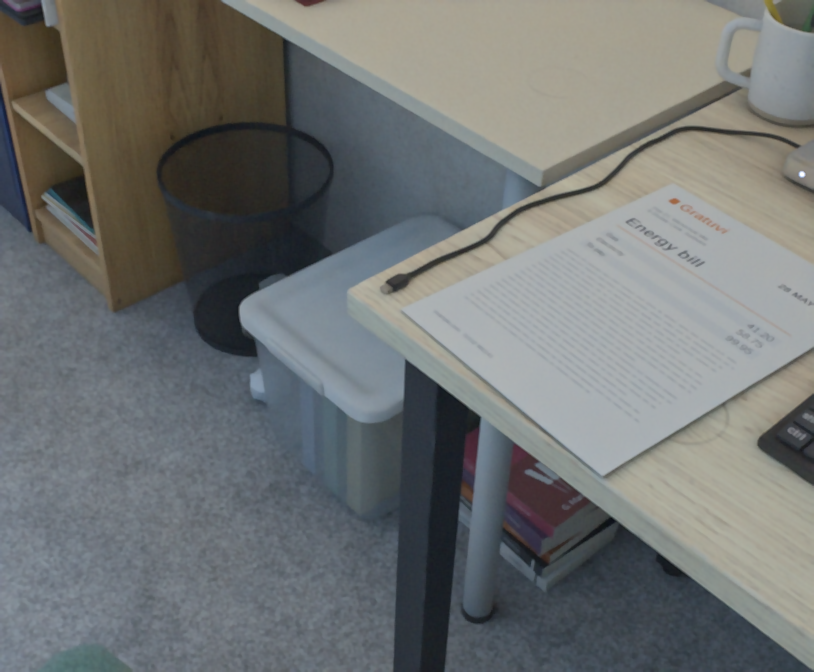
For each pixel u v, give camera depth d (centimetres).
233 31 186.9
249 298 162.9
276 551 161.9
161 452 175.7
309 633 151.8
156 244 199.0
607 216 96.1
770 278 89.9
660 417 77.7
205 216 171.9
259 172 206.7
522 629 153.1
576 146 104.8
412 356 85.0
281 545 162.7
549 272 90.0
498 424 80.1
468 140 107.6
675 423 77.3
